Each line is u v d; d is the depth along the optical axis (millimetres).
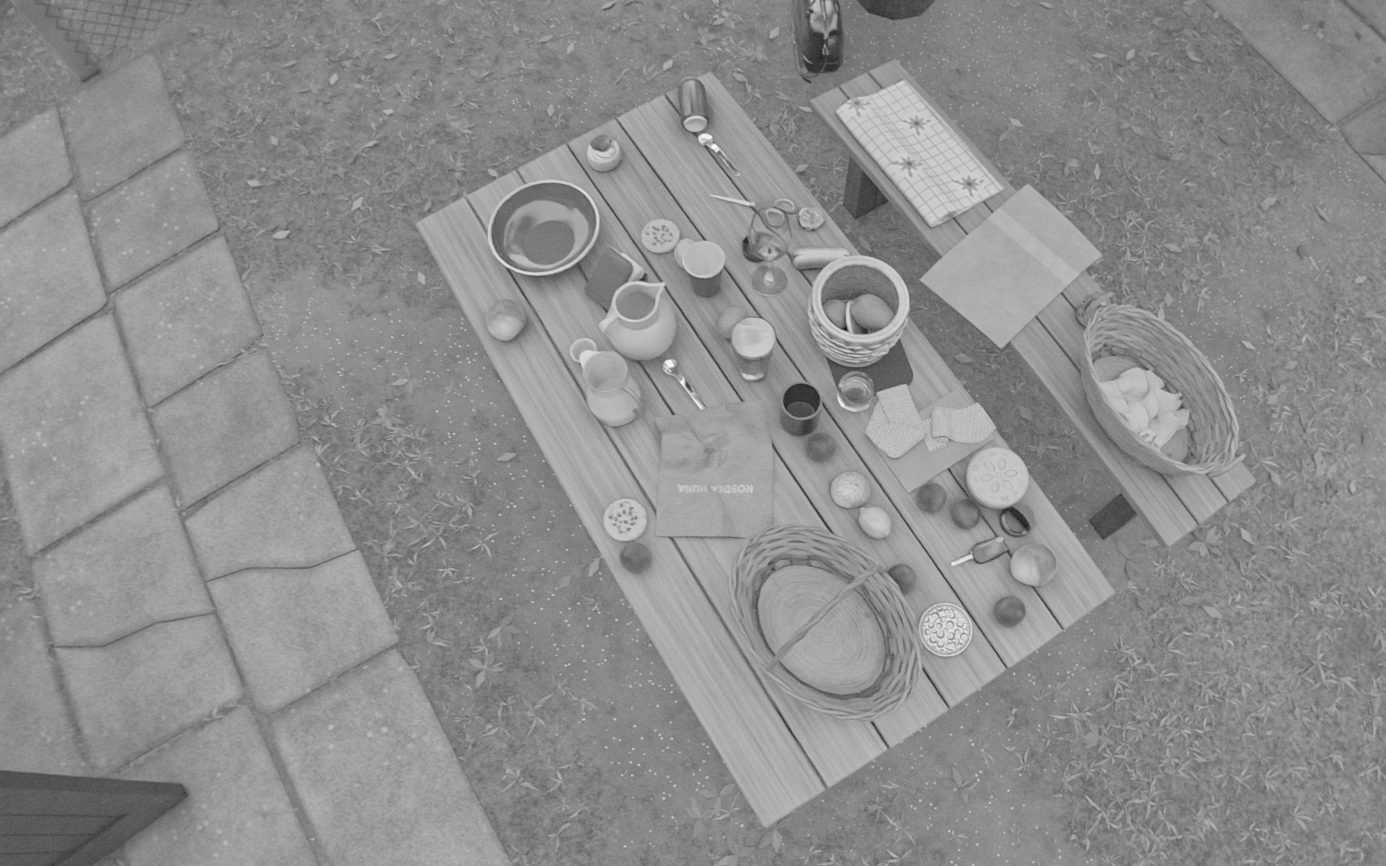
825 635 1726
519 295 2035
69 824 2046
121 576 2625
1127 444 2063
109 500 2720
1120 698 2351
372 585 2580
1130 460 2130
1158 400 2138
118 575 2626
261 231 3050
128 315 2961
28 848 1996
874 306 1820
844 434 1885
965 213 2398
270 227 3047
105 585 2617
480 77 3225
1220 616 2404
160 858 2321
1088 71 3101
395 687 2467
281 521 2662
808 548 1741
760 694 1702
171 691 2492
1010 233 2365
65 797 1901
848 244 2036
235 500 2694
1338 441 2565
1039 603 1730
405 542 2620
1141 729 2318
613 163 2123
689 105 2119
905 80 2568
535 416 1929
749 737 1675
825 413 1895
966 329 2765
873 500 1824
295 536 2643
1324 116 2996
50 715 2479
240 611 2568
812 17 2993
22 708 2489
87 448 2789
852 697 1676
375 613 2548
